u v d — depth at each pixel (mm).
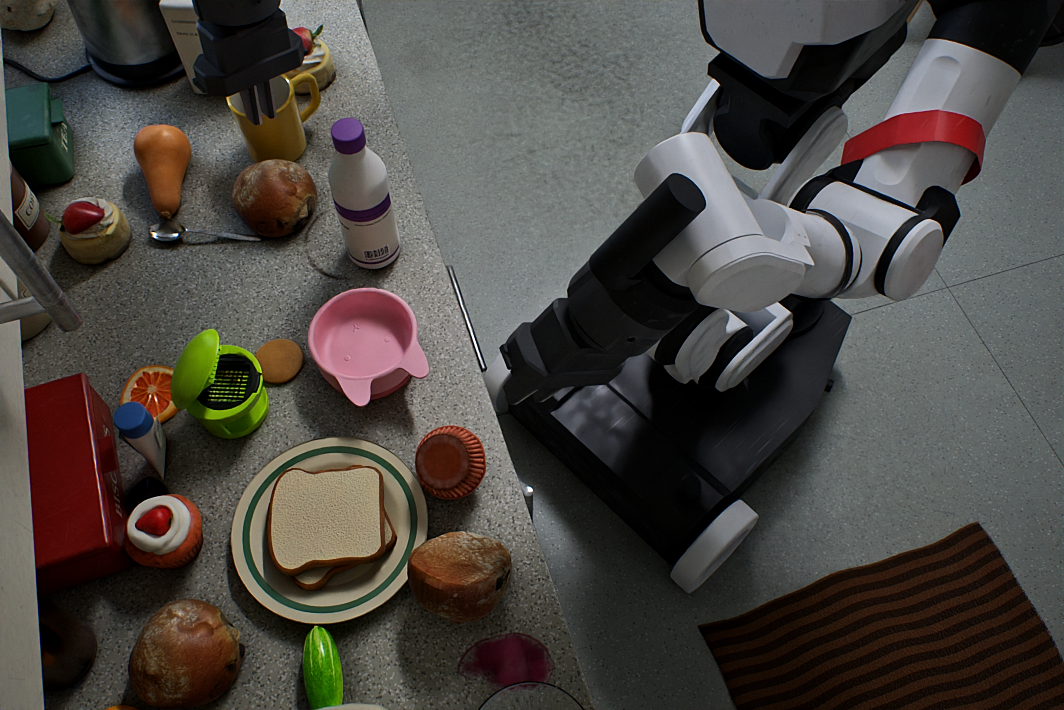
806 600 1833
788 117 1148
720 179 692
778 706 1741
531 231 2291
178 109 1276
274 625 934
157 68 1280
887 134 873
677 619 1828
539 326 800
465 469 938
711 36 1103
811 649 1791
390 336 1067
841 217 867
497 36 2625
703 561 1703
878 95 2500
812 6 927
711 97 1277
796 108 1149
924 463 1982
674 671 1780
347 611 922
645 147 2420
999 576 1853
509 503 994
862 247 852
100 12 1199
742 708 1736
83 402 973
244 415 1036
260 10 949
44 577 911
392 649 921
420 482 984
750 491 1956
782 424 1843
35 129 1147
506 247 2269
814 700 1746
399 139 1246
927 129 845
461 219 2312
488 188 2359
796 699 1747
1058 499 1940
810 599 1834
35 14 1314
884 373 2089
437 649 921
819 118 1217
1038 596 1842
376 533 938
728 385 1765
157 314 1115
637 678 1774
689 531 1704
